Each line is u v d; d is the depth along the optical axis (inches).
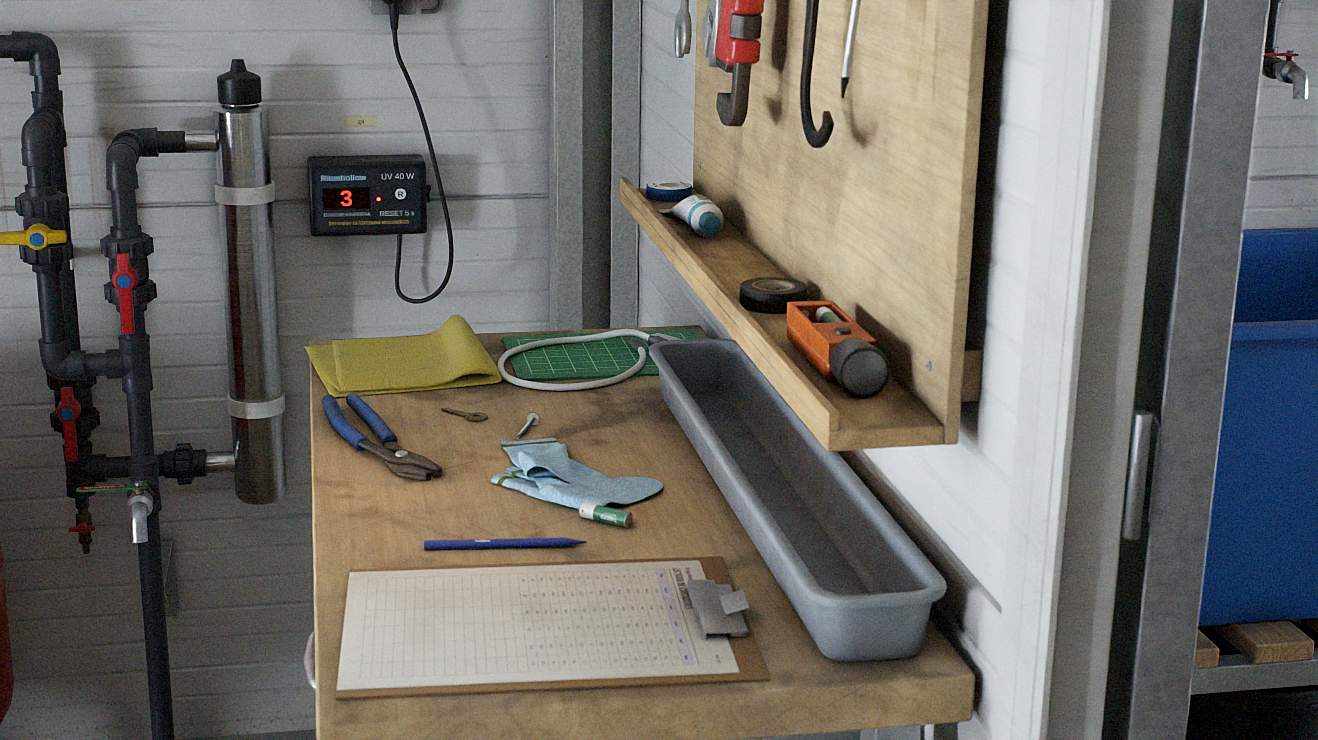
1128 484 47.61
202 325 105.15
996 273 50.57
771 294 63.12
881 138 56.53
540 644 53.82
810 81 59.06
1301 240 113.50
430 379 78.77
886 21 55.57
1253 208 116.09
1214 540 96.28
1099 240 45.37
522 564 59.66
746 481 61.17
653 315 102.81
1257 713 101.62
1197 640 96.60
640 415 75.14
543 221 107.24
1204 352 46.77
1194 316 46.52
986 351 51.58
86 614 108.98
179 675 111.29
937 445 56.04
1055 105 45.91
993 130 50.35
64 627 108.95
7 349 103.39
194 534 108.80
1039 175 47.10
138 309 95.62
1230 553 96.76
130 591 109.08
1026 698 49.40
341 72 102.41
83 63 99.59
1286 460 95.44
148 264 103.51
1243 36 44.35
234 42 100.80
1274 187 115.88
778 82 68.67
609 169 106.88
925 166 52.57
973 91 49.04
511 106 104.85
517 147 105.63
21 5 98.09
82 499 103.75
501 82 104.33
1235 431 94.22
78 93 100.00
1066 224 45.44
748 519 61.60
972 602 53.57
